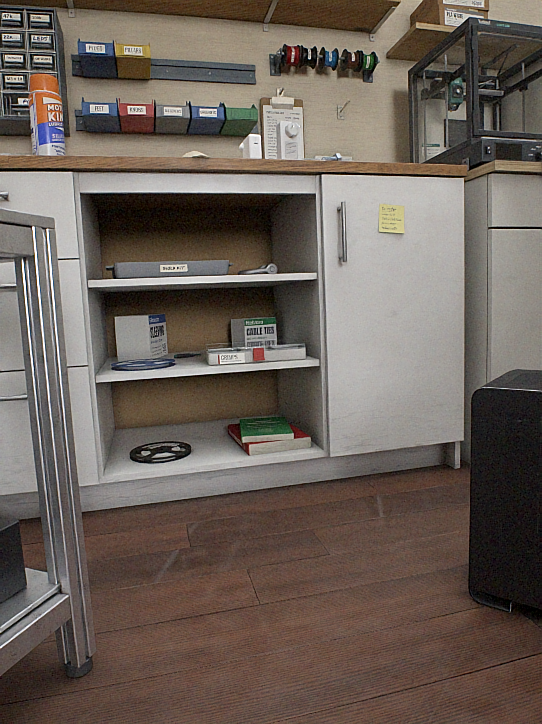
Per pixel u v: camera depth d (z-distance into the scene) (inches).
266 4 64.77
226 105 69.27
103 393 56.77
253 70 69.23
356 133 74.19
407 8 73.98
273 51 69.99
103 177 47.18
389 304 54.80
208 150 69.36
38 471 26.93
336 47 72.07
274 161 49.80
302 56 67.22
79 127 64.65
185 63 66.96
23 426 47.12
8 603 25.89
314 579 37.66
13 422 46.87
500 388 31.06
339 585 36.70
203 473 54.67
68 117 64.32
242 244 70.82
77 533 27.90
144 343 60.96
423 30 66.15
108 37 64.70
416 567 38.62
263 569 39.41
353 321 54.00
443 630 31.05
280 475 56.85
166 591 36.83
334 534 44.87
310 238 55.04
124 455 57.13
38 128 49.40
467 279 59.60
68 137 64.91
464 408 62.01
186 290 69.65
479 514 32.82
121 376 50.03
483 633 30.53
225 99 69.15
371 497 52.71
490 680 26.67
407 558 40.03
